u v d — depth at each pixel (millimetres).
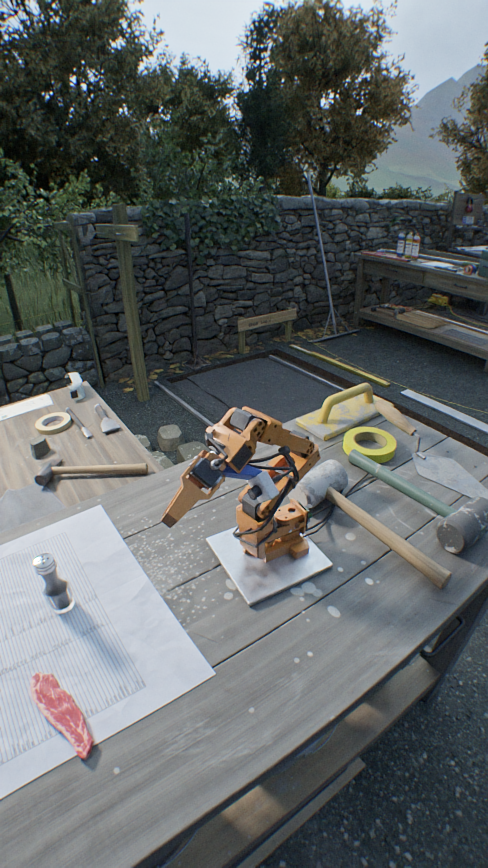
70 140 19270
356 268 4687
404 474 908
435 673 1155
